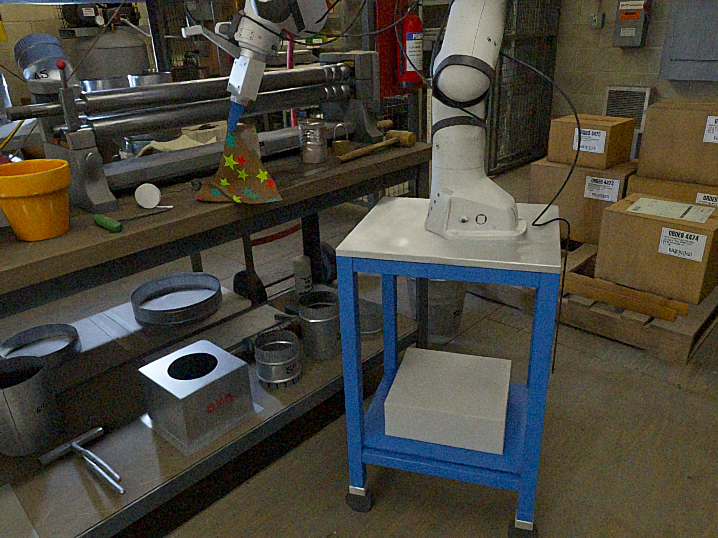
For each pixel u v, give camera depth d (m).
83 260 1.017
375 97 1.753
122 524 1.249
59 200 1.045
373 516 1.457
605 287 2.262
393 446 1.376
